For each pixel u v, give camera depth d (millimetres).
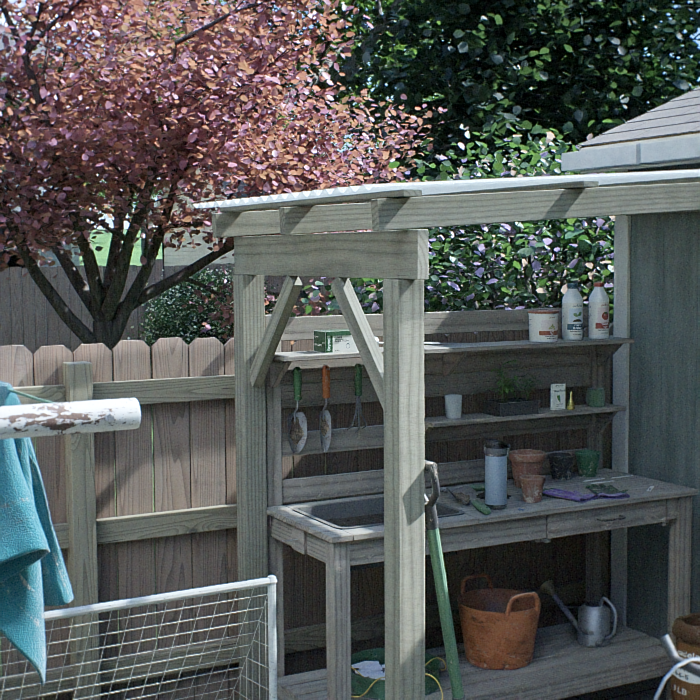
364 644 5077
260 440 4475
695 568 5013
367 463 5025
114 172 9712
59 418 1412
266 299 11446
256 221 4468
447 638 3613
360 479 4735
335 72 15167
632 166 4967
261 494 4491
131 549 4566
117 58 8979
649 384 5210
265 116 10200
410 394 3456
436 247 6807
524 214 3571
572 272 6549
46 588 1993
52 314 14961
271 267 4226
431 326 4842
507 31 14200
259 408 4464
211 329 14885
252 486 4472
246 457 4453
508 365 5033
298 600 4917
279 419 4535
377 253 3557
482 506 4381
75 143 9626
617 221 5317
